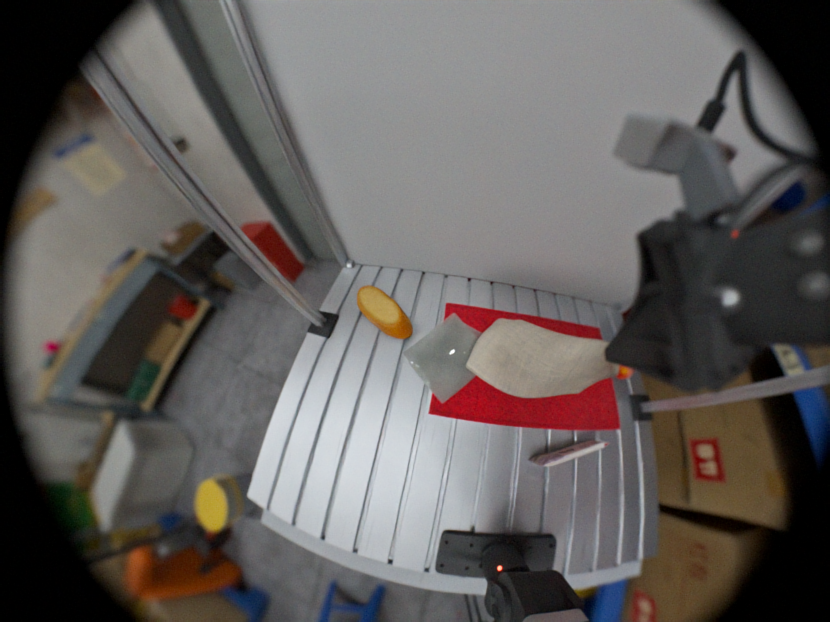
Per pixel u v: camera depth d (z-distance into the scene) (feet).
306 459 0.788
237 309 4.417
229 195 2.945
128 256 1.884
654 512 0.469
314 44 0.326
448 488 0.733
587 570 0.398
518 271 1.262
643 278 0.255
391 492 0.724
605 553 0.426
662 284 0.209
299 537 0.558
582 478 0.682
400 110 0.558
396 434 0.885
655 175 0.456
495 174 0.735
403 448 0.846
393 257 1.411
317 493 0.696
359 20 0.273
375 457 0.838
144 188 2.076
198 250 4.128
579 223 0.811
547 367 0.614
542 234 0.948
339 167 0.815
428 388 1.021
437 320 1.295
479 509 0.666
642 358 0.296
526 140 0.568
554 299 1.328
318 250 5.001
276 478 0.724
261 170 2.759
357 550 0.572
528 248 1.064
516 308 1.317
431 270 1.464
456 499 0.701
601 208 0.696
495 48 0.321
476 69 0.392
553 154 0.580
